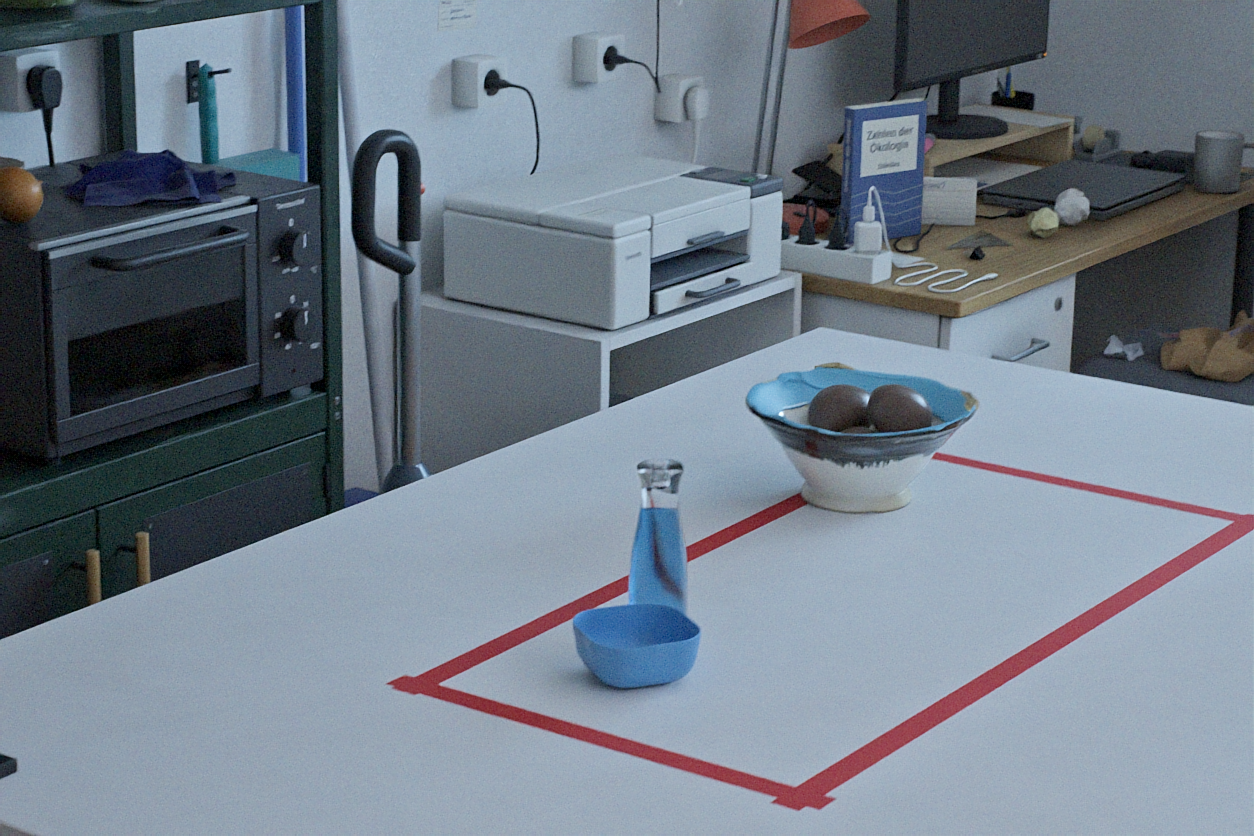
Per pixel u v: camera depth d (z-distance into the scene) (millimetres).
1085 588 2566
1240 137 4725
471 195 3836
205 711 2251
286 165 3552
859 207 4276
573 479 2862
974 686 2327
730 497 2812
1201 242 5060
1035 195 4541
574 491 2823
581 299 3729
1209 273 5064
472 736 2209
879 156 4276
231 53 3530
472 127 3961
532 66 4050
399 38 3794
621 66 4150
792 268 4120
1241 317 4541
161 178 3102
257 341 3123
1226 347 4421
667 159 4380
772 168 4640
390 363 3905
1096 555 2656
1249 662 2391
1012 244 4313
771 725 2240
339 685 2309
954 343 4000
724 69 4467
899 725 2244
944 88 4758
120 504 2988
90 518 2955
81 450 2999
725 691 2309
